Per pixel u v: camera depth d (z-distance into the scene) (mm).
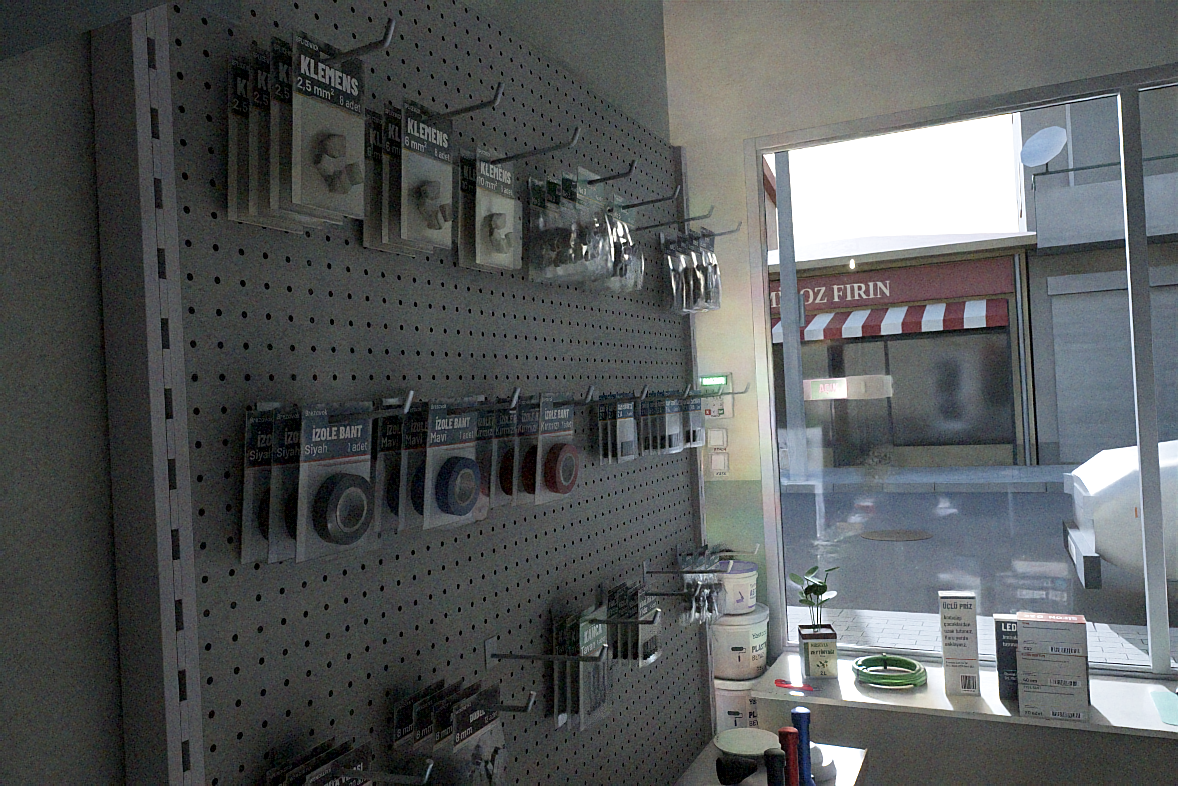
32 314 591
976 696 2634
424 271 935
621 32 1559
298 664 745
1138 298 2710
